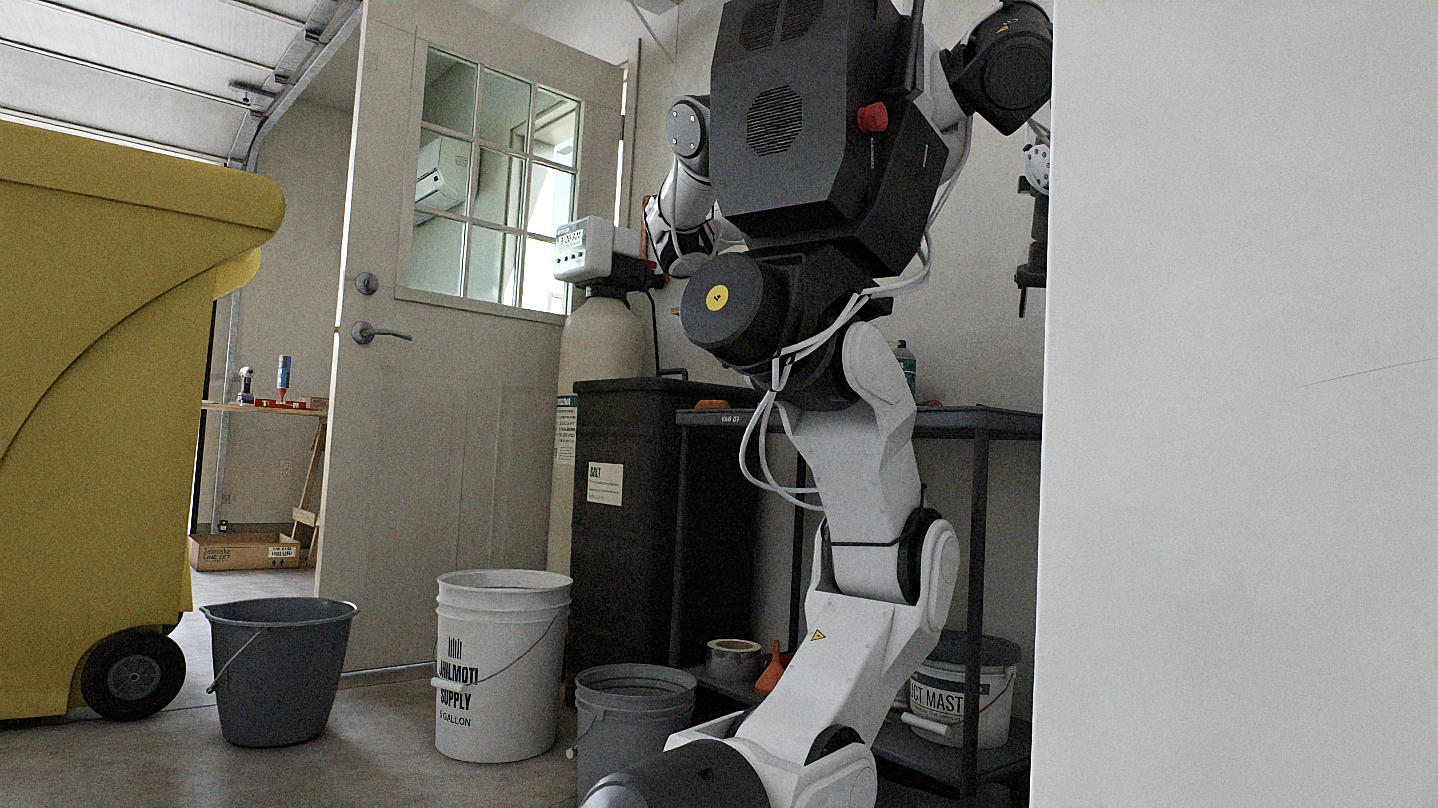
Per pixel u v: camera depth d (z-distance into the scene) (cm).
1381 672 18.5
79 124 405.0
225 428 446.6
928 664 143.4
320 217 488.0
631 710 148.2
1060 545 24.5
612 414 208.0
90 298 184.6
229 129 424.7
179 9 319.6
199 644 255.5
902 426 111.1
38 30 340.1
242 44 346.3
